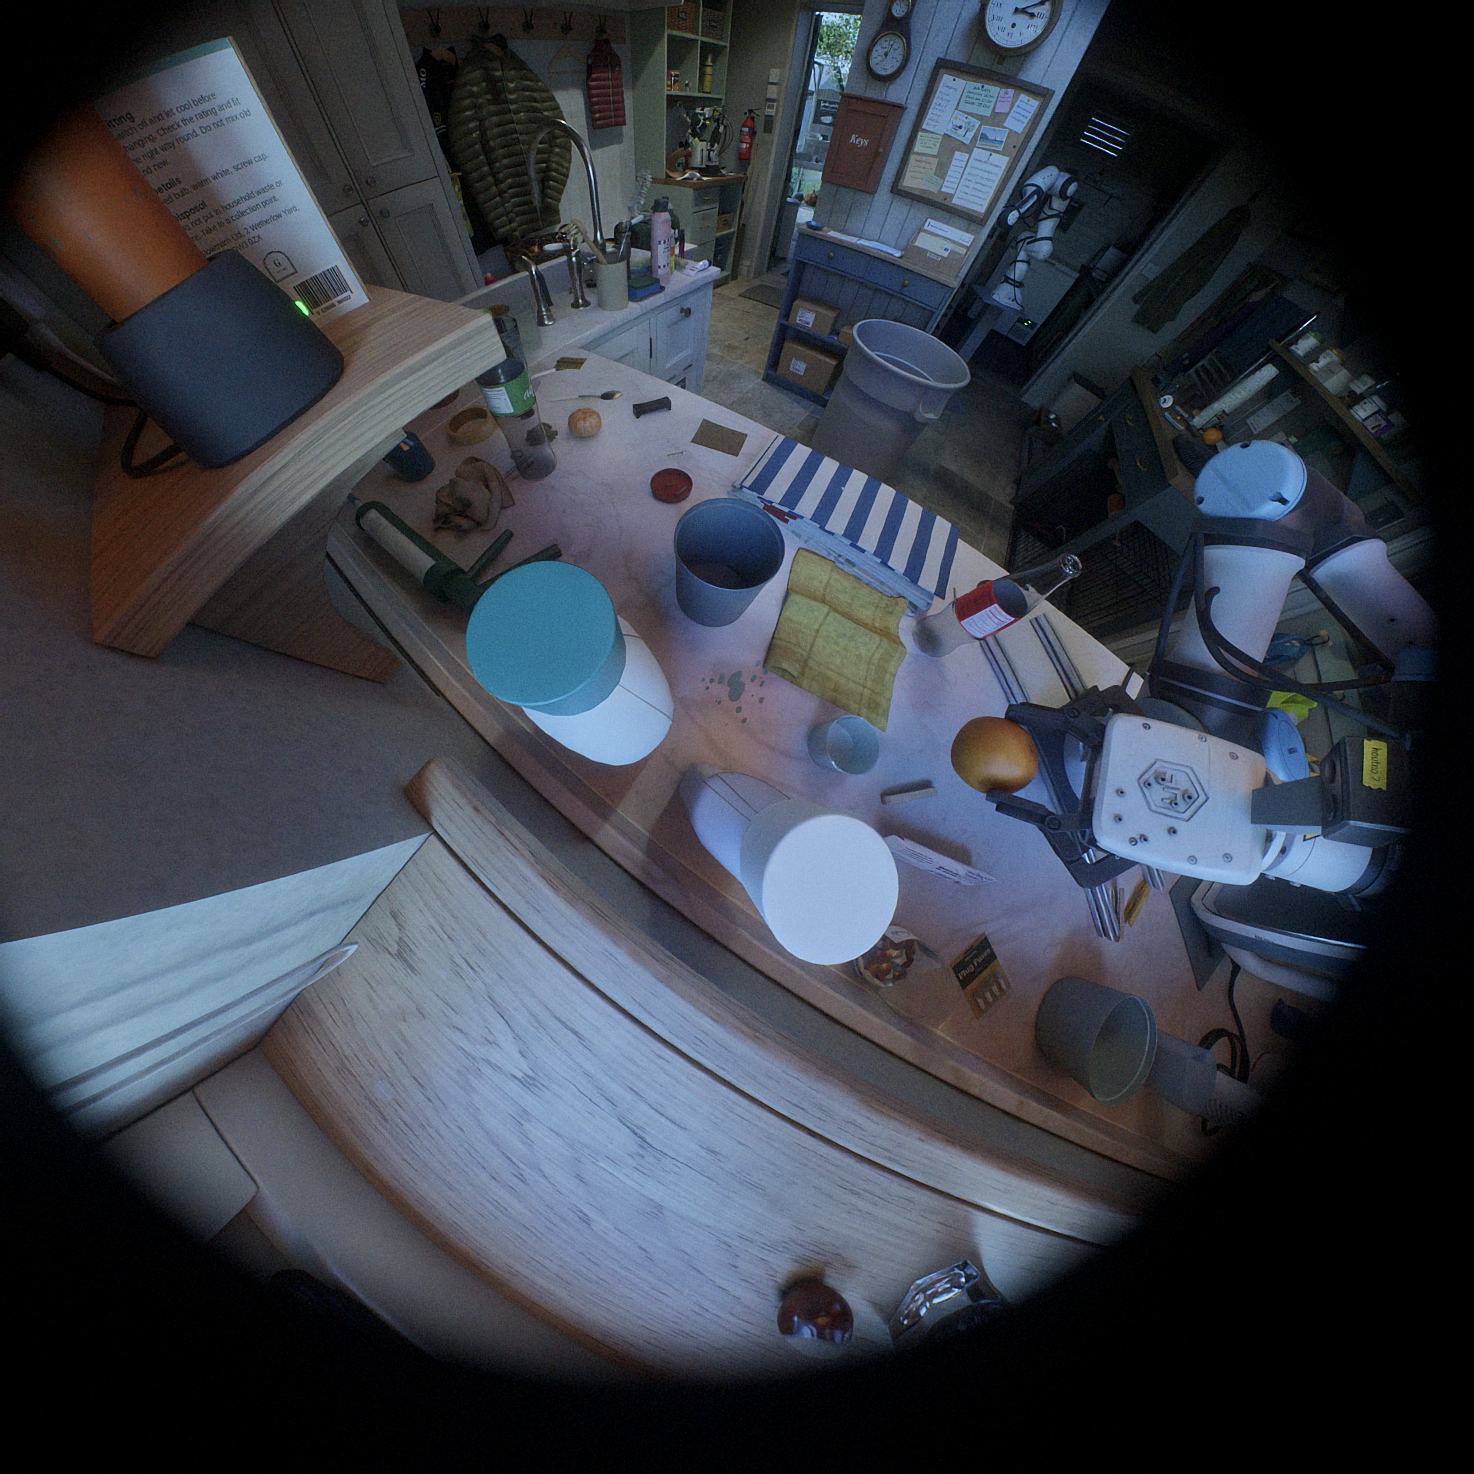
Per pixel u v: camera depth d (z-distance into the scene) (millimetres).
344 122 571
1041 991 242
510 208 1426
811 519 441
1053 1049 196
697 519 368
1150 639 942
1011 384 2345
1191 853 107
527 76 1022
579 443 560
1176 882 264
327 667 189
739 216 2423
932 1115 96
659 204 654
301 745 120
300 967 77
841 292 1536
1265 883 185
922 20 521
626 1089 100
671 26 1071
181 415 69
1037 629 420
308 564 146
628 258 781
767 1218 72
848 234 1283
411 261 1014
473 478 461
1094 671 397
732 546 419
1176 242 929
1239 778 104
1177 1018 191
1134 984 223
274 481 92
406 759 180
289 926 82
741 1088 100
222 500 82
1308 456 483
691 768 346
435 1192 72
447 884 133
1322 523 102
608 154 1662
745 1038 109
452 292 1222
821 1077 101
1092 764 188
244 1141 56
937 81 652
